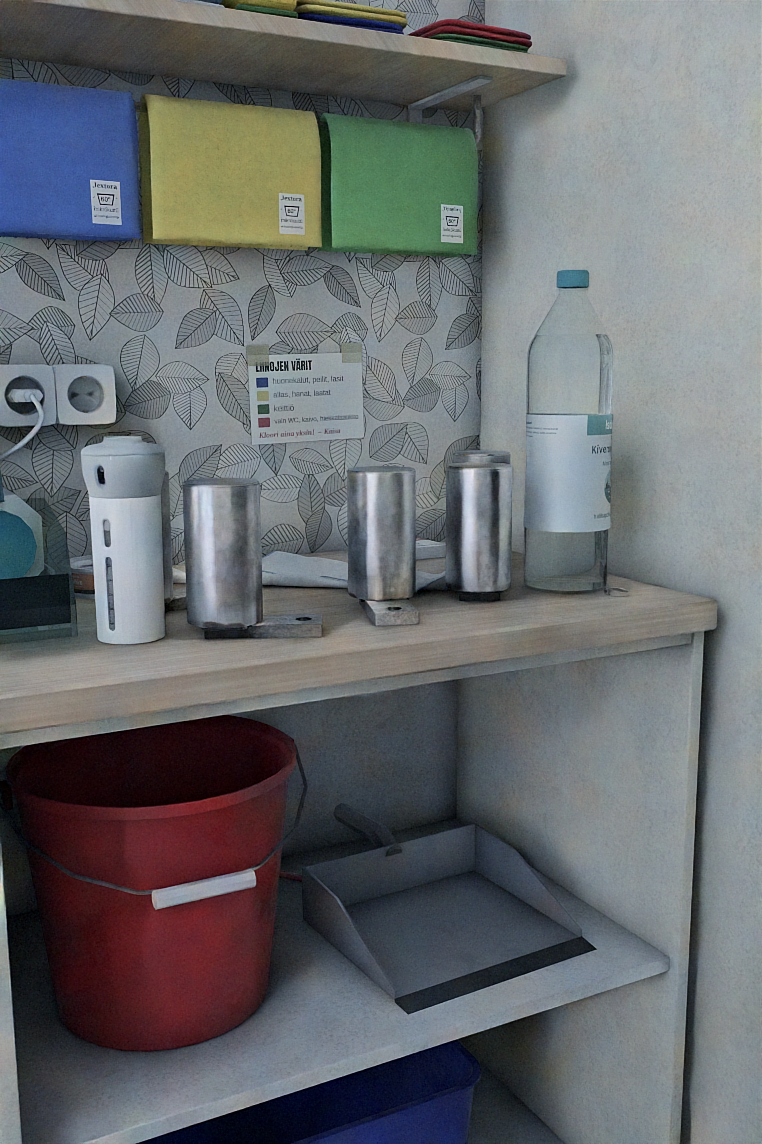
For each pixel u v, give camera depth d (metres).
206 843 0.990
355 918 1.277
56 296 1.220
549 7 1.291
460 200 1.318
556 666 1.331
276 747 1.151
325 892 1.224
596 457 1.118
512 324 1.411
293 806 1.448
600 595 1.134
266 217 1.211
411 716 1.511
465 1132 1.220
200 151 1.166
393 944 1.218
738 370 1.086
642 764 1.208
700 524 1.150
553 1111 1.421
